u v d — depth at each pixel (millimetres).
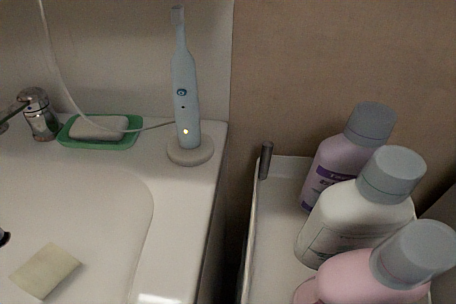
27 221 511
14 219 512
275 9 350
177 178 418
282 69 427
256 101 480
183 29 292
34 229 508
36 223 510
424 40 357
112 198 472
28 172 457
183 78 334
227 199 725
